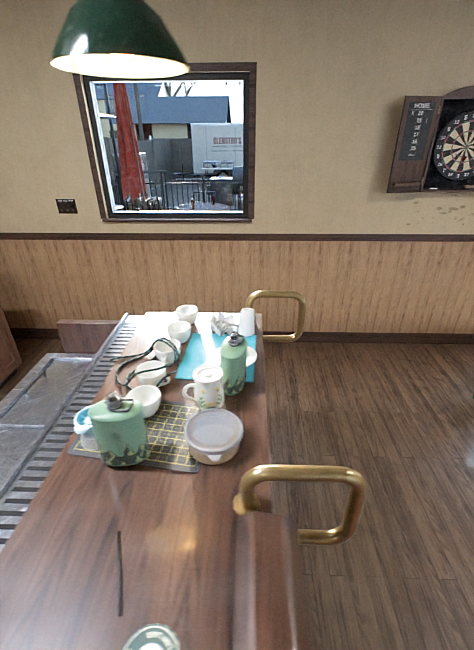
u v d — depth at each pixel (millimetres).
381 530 1770
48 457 902
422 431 2366
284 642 539
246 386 1126
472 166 2558
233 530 712
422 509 1869
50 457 902
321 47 2286
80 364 1629
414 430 2375
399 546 1700
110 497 779
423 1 2159
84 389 1147
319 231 2879
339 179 2678
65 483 811
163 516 739
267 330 3364
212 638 558
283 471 693
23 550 679
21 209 2869
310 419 2472
